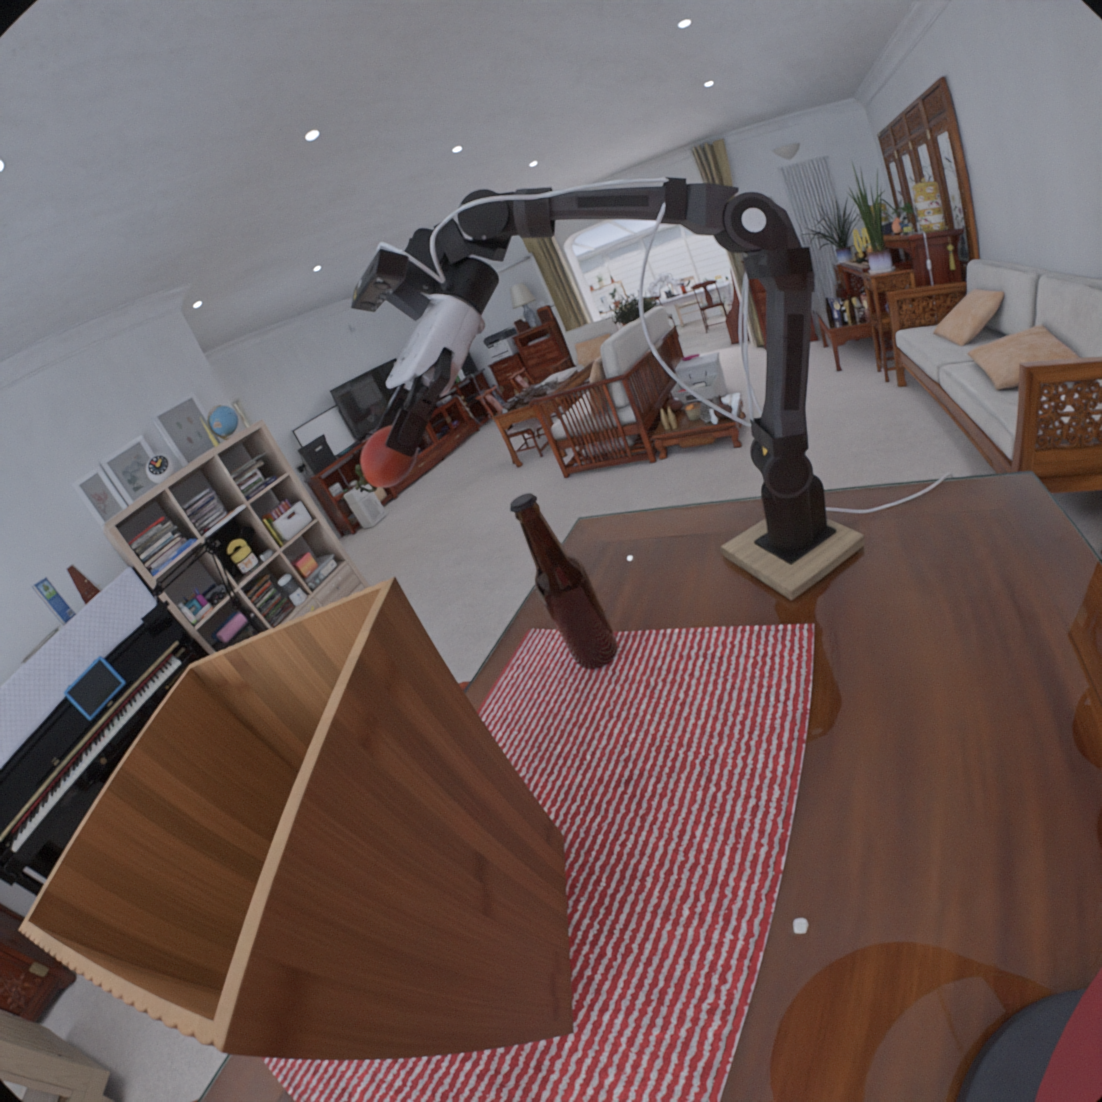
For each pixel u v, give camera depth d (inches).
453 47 45.52
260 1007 2.72
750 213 12.85
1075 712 9.19
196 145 38.69
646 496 106.67
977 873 7.86
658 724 17.50
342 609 9.55
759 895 10.45
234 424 87.81
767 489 21.03
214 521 80.83
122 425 71.19
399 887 5.81
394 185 92.99
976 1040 4.63
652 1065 7.38
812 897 9.94
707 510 30.01
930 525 19.63
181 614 72.22
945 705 12.46
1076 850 6.45
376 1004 4.09
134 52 18.38
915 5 40.17
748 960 8.99
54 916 4.20
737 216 13.02
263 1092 7.88
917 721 12.65
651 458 120.52
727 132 133.31
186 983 5.33
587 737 18.37
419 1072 8.36
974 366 59.96
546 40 50.94
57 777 45.51
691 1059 7.22
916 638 15.25
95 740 51.90
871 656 15.77
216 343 133.84
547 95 73.31
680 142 136.48
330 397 191.58
